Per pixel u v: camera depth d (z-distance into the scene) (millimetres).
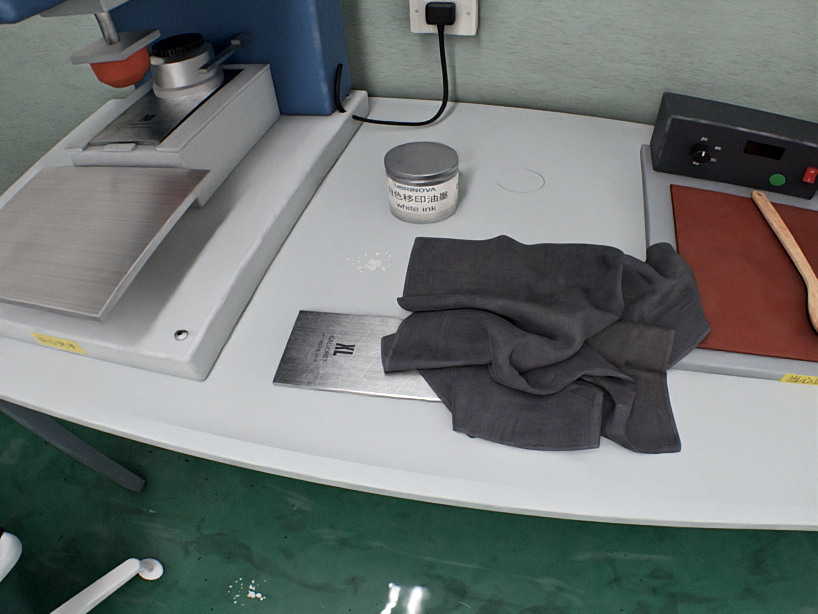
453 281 635
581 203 721
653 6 673
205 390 548
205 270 590
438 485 482
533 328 552
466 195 733
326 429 520
